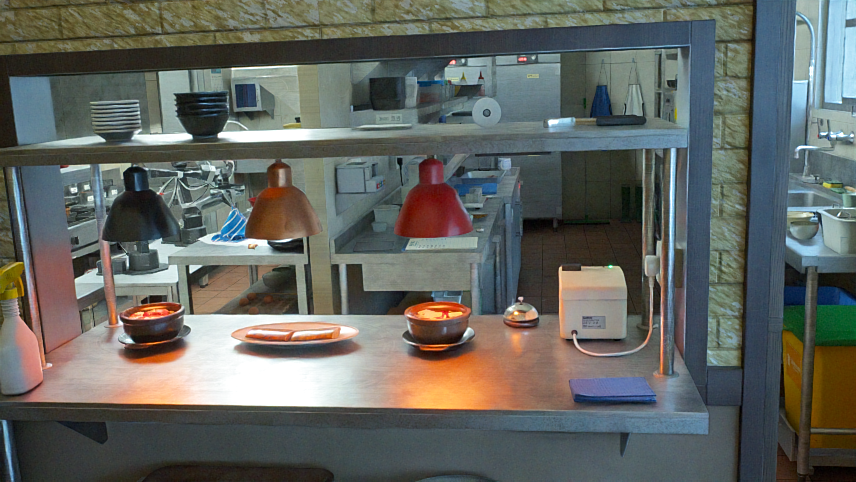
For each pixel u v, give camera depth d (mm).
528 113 7724
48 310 1865
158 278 3432
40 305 1835
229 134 1835
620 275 1802
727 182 1603
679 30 1534
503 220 4351
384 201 4193
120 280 3425
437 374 1616
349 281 3526
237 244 3488
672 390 1486
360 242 3414
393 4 1618
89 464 1921
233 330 1967
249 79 8403
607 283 1762
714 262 1630
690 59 1542
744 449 1673
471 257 3139
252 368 1695
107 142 1724
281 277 4081
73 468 1929
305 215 1735
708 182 1580
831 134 4283
